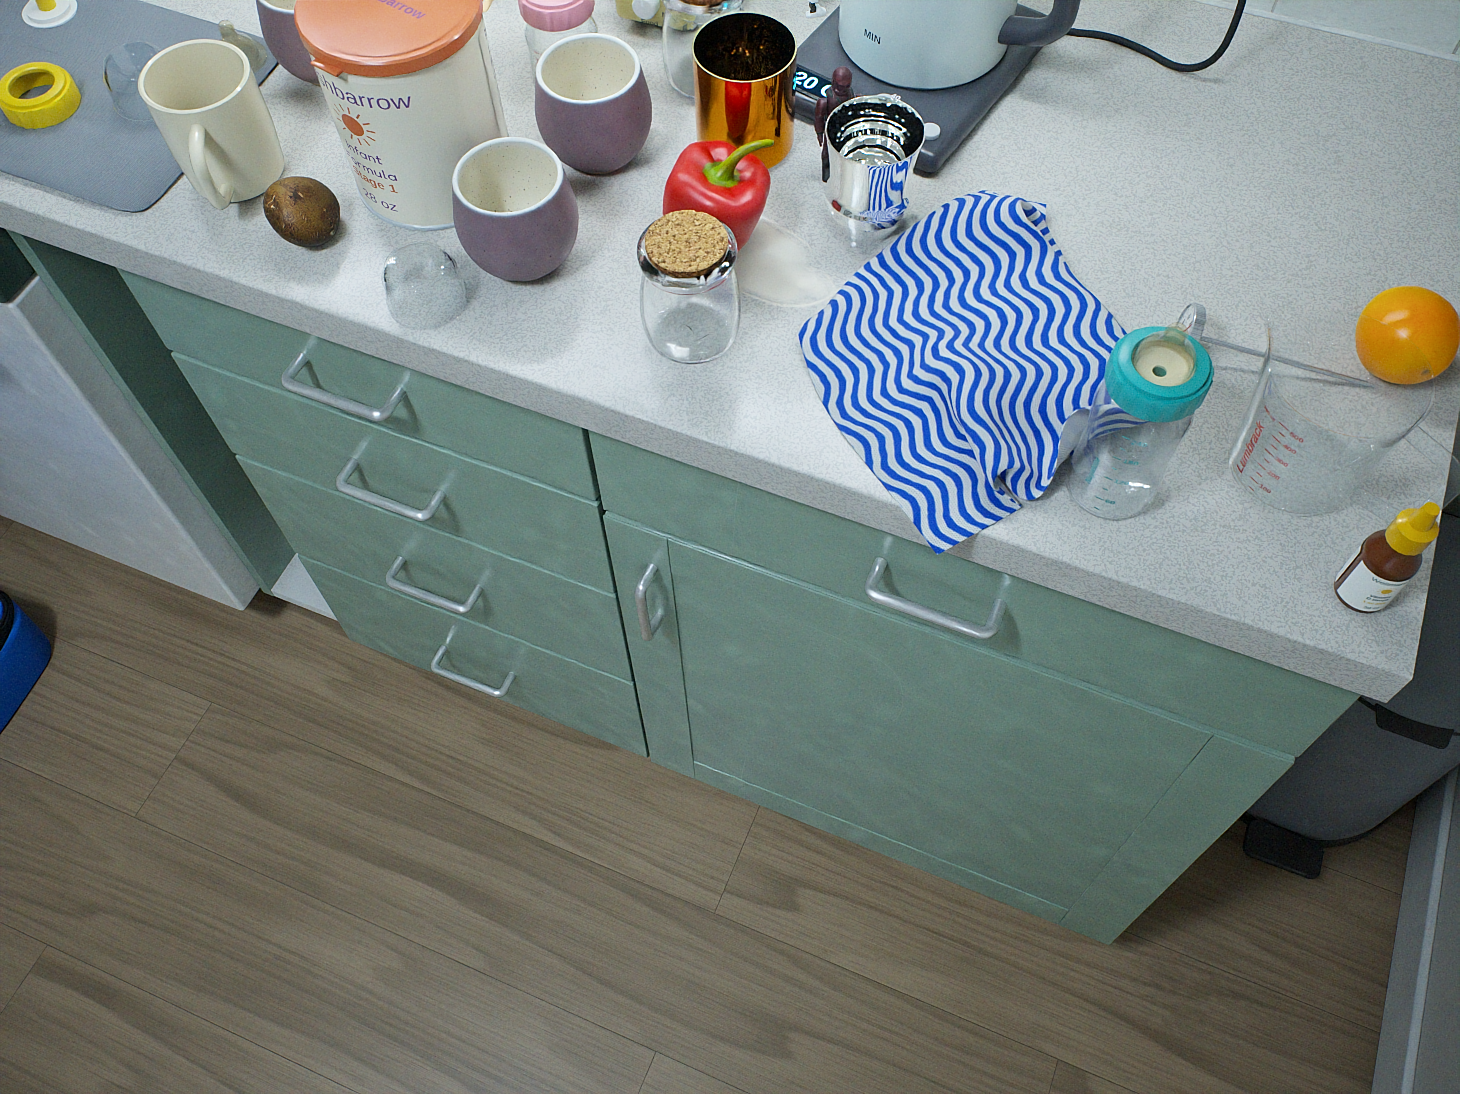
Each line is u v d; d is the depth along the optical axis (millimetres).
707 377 932
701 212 881
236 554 1688
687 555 1112
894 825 1472
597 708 1552
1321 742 1454
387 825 1707
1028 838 1341
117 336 1321
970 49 1019
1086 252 986
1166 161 1033
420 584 1443
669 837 1692
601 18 1134
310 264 994
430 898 1657
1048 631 979
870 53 1039
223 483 1574
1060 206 1011
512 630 1447
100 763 1759
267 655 1836
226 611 1873
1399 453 888
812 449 899
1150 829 1196
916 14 991
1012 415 883
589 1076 1546
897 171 928
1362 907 1632
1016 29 1017
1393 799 1517
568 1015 1581
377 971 1612
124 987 1609
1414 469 881
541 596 1329
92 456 1467
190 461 1500
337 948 1627
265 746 1767
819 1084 1537
